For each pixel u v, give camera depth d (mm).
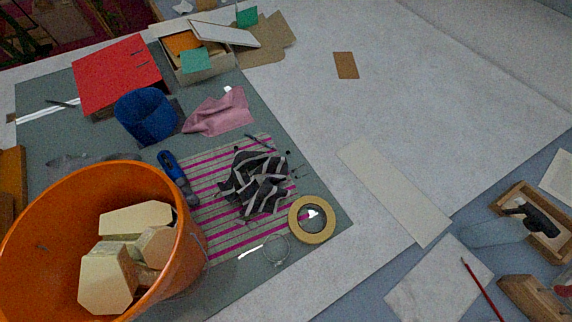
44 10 2103
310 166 690
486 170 686
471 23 931
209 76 873
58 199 370
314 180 668
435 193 649
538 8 758
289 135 745
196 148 719
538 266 580
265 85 857
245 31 991
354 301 541
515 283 513
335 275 545
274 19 1038
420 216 615
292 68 904
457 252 594
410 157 707
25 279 324
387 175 675
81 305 364
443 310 531
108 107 755
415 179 670
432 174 679
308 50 959
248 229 596
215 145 725
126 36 999
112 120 772
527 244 607
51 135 740
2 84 851
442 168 689
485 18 886
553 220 632
